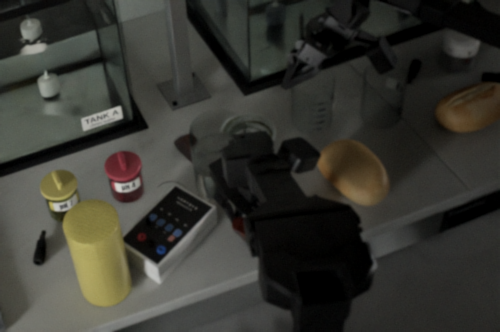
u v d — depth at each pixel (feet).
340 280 2.006
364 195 3.478
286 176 2.579
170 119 4.351
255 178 2.616
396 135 3.899
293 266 2.003
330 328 2.063
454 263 3.459
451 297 3.331
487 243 3.499
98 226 3.205
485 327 3.184
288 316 3.443
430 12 3.109
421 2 3.170
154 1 5.147
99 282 3.337
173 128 4.289
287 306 2.101
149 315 3.441
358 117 4.055
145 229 3.608
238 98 4.369
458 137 3.797
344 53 4.420
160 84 4.582
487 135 3.764
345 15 3.424
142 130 4.322
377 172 3.487
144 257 3.483
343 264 1.978
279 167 2.656
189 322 5.411
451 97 3.802
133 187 3.838
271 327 3.419
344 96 4.201
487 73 4.021
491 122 3.726
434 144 3.796
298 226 2.108
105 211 3.261
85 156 4.261
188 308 5.502
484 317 3.220
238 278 3.446
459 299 3.314
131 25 5.142
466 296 3.317
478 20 2.983
